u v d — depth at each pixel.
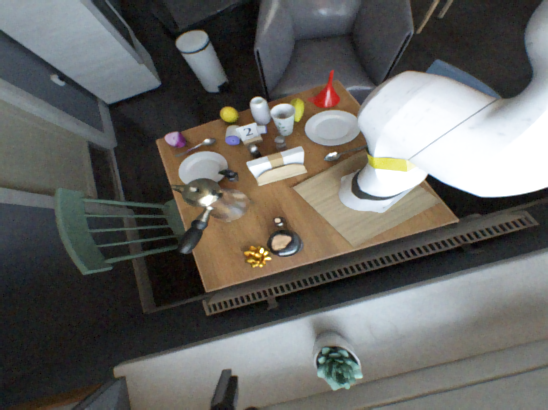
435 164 0.229
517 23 1.515
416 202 0.535
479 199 1.190
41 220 0.942
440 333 0.374
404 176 0.327
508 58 1.438
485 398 0.285
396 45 0.808
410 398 0.320
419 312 0.388
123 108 1.876
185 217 0.633
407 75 0.218
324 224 0.562
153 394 0.414
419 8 1.704
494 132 0.179
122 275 1.186
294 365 0.393
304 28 1.086
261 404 0.382
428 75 0.211
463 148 0.199
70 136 1.427
